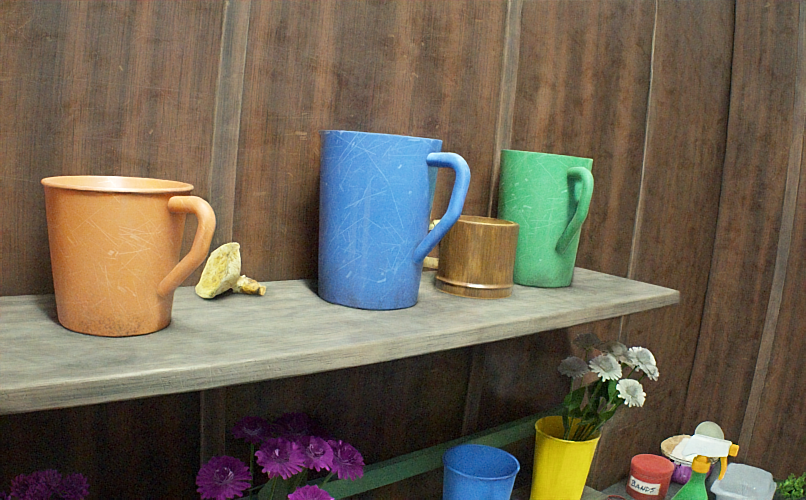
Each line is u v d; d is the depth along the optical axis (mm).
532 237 832
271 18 686
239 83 671
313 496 551
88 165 591
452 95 872
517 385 1074
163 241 489
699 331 1530
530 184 823
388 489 923
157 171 637
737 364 1447
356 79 771
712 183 1449
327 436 654
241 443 752
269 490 596
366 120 790
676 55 1251
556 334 1121
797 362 1330
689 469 1302
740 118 1429
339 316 616
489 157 938
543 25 969
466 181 620
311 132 744
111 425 645
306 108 735
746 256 1431
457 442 938
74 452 621
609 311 779
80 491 465
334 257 651
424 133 852
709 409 1502
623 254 1223
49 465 604
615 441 1347
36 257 572
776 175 1366
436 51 842
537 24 960
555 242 831
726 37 1405
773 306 1373
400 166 624
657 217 1290
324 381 816
